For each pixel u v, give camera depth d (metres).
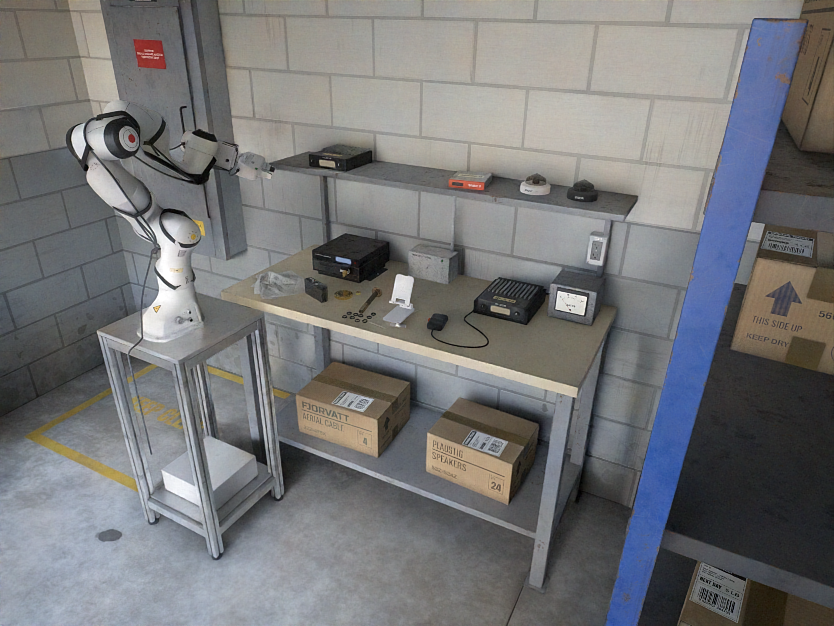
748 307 1.021
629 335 2.201
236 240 2.851
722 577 0.914
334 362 2.751
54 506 2.457
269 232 2.825
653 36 1.788
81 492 2.531
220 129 2.608
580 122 1.982
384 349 2.784
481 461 2.219
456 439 2.267
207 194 2.691
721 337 1.106
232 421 2.988
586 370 1.785
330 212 2.612
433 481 2.344
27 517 2.402
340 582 2.153
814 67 0.679
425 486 2.318
